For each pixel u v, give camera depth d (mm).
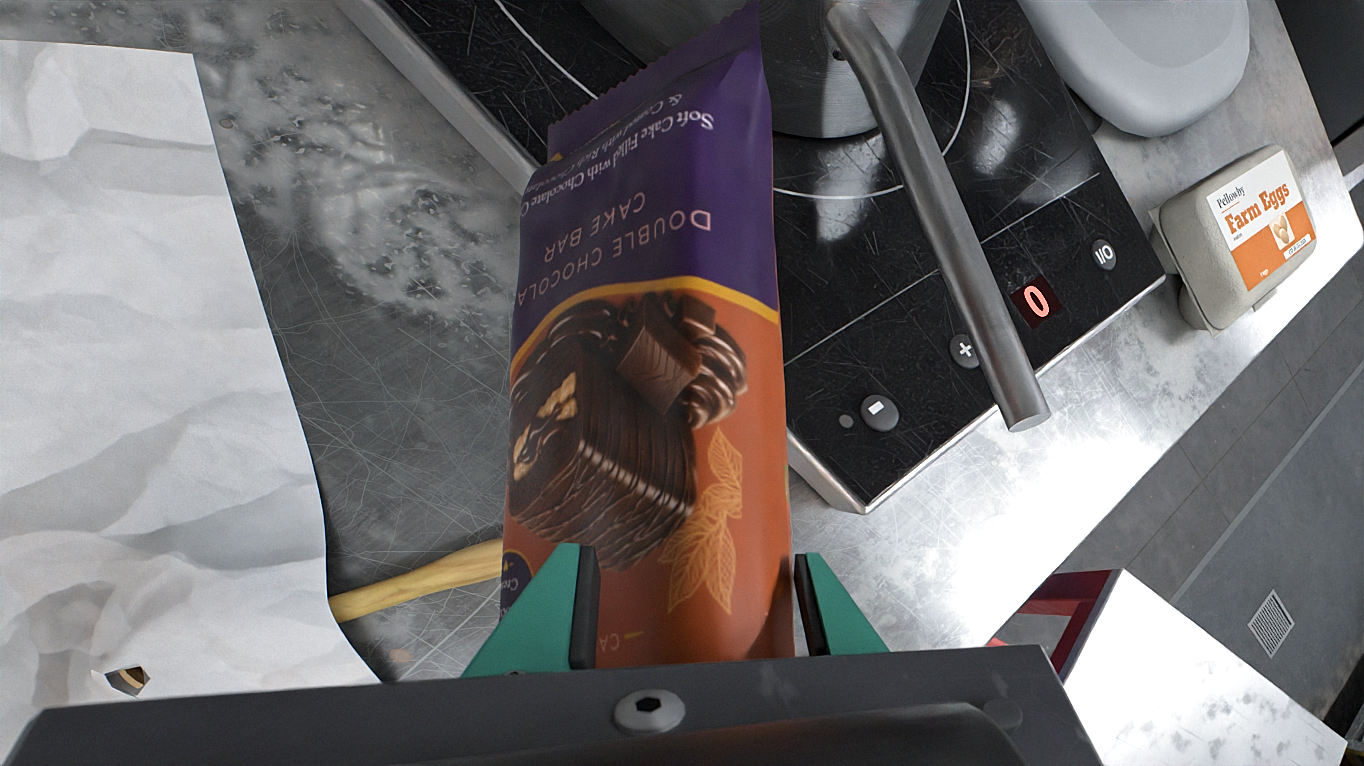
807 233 260
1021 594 414
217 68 182
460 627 244
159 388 185
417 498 232
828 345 271
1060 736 81
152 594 182
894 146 199
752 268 117
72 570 174
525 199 123
